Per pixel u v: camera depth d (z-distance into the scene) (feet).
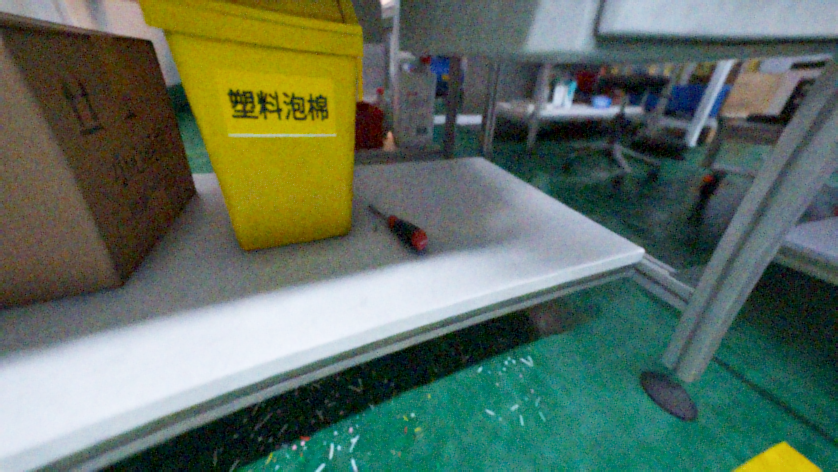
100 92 1.334
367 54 14.340
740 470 1.675
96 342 1.096
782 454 1.783
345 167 1.586
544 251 1.793
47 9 4.798
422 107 3.789
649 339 2.339
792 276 3.290
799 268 2.081
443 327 1.408
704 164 4.939
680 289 1.770
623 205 4.626
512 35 0.997
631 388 1.968
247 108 1.301
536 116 6.430
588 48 0.787
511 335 2.232
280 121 1.370
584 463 1.577
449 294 1.394
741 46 1.034
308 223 1.631
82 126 1.217
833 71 1.313
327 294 1.336
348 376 1.850
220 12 1.146
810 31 1.035
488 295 1.435
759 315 2.721
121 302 1.247
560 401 1.835
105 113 1.343
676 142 7.121
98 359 1.043
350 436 1.577
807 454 1.811
